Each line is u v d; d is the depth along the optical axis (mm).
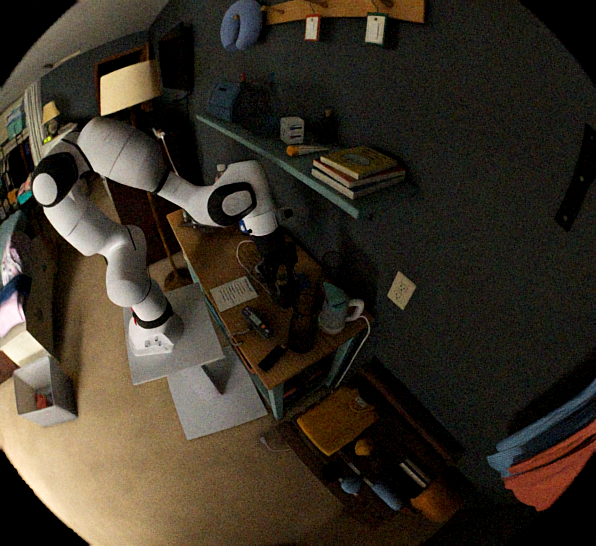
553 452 175
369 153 541
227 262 1018
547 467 175
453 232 519
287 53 650
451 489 656
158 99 2665
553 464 160
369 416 831
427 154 489
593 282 228
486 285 487
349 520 839
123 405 1190
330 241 939
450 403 702
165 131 1502
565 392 298
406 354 824
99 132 313
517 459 322
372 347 986
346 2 365
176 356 771
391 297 780
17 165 2072
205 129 1537
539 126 240
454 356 638
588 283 241
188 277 1904
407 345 804
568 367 298
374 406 861
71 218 395
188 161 2249
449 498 618
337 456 755
